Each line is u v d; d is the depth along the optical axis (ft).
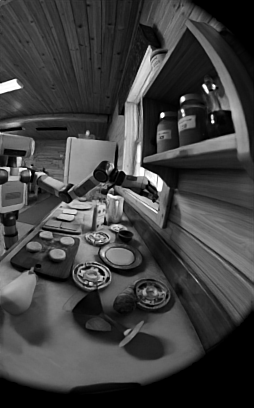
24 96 6.599
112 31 1.989
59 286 0.939
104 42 2.578
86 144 5.864
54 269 1.109
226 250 0.410
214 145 0.313
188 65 0.440
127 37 2.132
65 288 0.924
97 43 2.668
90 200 4.482
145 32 0.951
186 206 1.043
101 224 2.322
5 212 2.244
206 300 0.330
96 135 15.692
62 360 0.204
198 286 0.494
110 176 1.527
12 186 2.284
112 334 0.440
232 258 0.325
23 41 2.270
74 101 7.537
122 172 1.510
